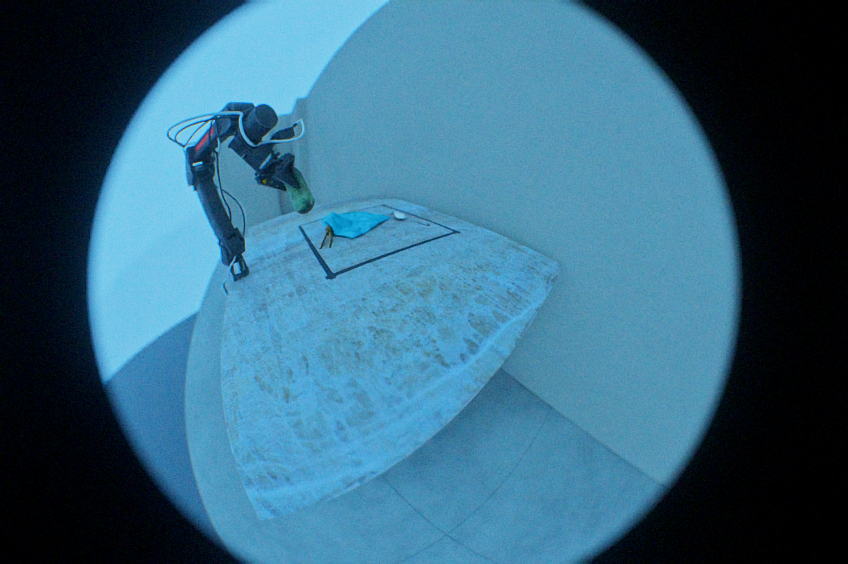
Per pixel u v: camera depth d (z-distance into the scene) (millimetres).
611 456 345
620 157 237
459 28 268
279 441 138
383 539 260
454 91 549
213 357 862
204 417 469
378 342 287
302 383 214
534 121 410
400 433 177
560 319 651
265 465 103
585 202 419
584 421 587
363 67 792
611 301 437
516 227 685
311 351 260
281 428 154
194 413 438
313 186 2998
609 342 464
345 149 1518
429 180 940
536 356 809
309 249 543
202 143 146
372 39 550
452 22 249
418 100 706
